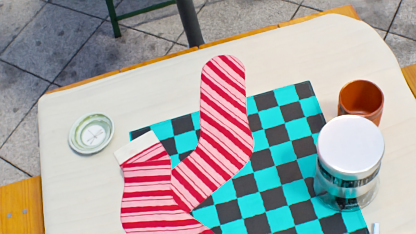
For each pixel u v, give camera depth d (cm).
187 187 89.1
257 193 86.3
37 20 242.1
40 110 104.8
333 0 214.0
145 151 94.9
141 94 102.9
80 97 105.0
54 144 99.4
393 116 89.2
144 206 88.2
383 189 82.3
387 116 89.6
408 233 77.0
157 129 97.5
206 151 92.5
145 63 107.8
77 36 229.5
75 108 103.8
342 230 79.7
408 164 83.3
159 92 102.4
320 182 79.5
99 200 90.9
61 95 106.2
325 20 104.9
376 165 71.0
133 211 88.1
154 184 90.3
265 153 90.4
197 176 90.0
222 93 99.2
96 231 87.3
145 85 103.8
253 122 94.5
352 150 72.6
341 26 103.3
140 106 101.4
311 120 92.5
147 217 86.4
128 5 235.0
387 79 93.8
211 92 99.9
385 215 79.7
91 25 231.9
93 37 227.1
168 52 213.5
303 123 92.4
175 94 101.5
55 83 215.8
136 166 90.8
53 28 236.2
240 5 221.6
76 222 88.7
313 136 90.5
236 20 216.8
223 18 218.8
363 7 208.8
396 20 201.8
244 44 105.0
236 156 90.9
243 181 88.1
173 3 215.2
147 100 101.9
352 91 86.7
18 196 129.7
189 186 89.2
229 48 105.2
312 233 80.5
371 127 74.2
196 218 85.7
